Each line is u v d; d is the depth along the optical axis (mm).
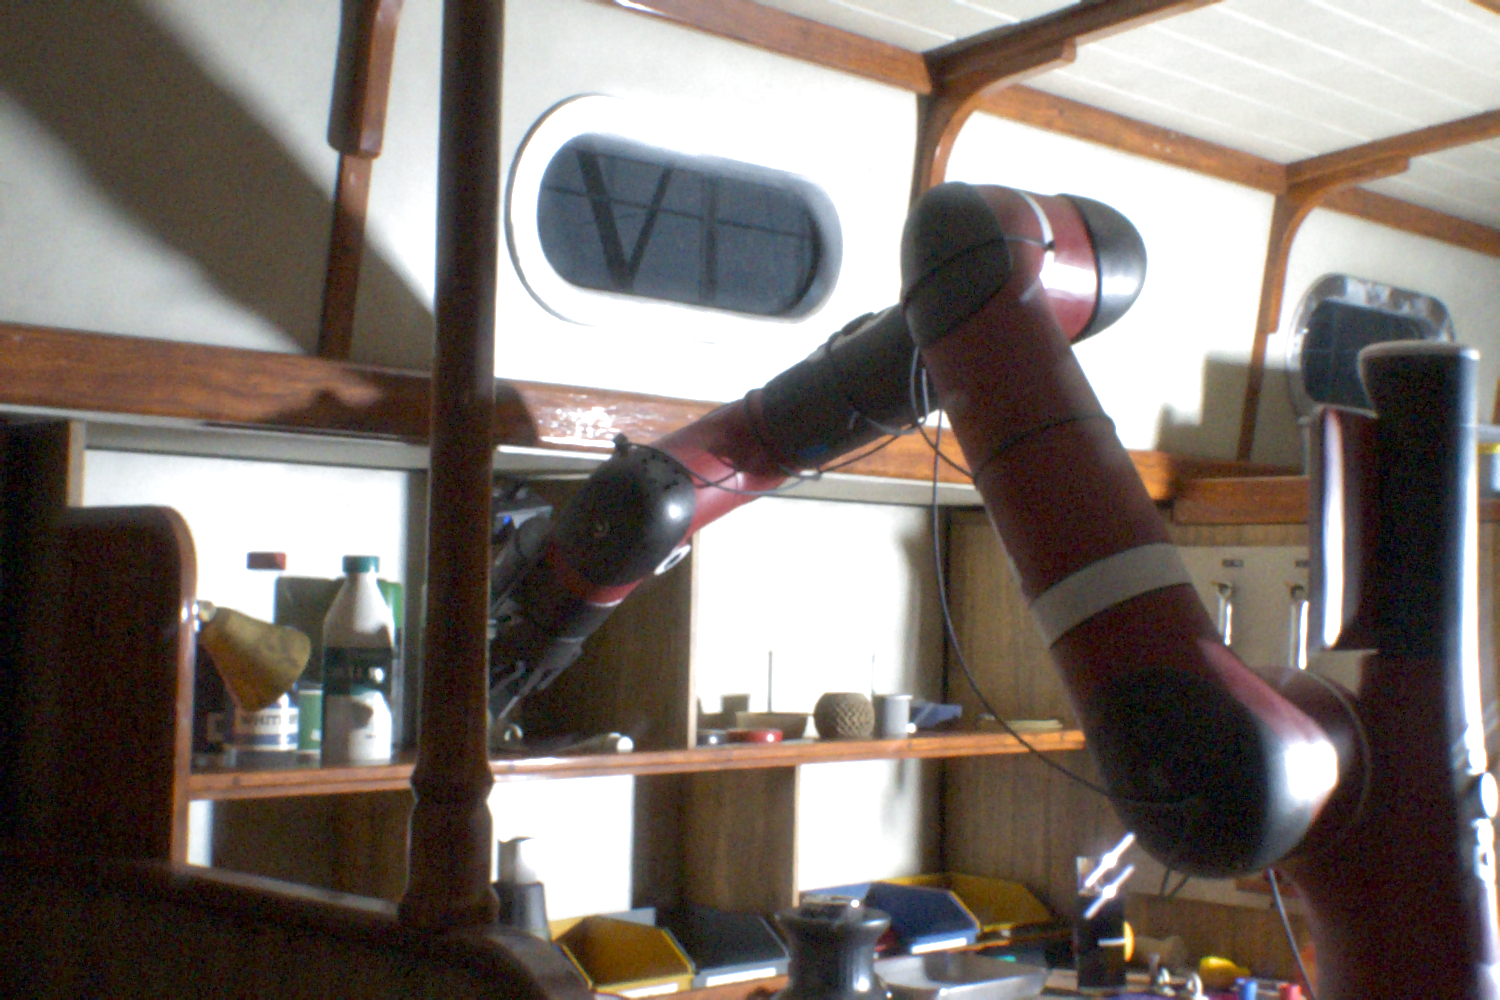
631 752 2076
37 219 1589
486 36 1272
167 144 1655
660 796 2522
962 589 2886
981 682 2855
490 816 1262
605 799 2460
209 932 1426
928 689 2876
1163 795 1350
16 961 1611
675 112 2014
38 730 1650
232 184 1699
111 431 1816
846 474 2232
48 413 1616
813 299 2199
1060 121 2407
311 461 2190
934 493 1571
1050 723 2657
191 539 1529
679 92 2019
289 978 1357
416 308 1841
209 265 1695
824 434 1778
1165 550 1401
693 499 1772
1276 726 1367
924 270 1492
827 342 1774
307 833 2172
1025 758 2798
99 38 1604
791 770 2418
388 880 2122
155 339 1656
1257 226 2747
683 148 2029
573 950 2379
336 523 2203
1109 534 1390
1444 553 1466
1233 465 2749
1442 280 3111
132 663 1556
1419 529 1467
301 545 2173
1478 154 2760
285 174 1732
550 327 1948
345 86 1760
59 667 1632
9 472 1704
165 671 1523
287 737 1882
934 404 1724
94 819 1583
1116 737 1368
